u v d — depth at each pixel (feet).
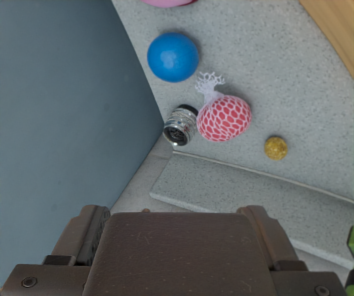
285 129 1.122
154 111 1.876
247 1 0.758
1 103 1.182
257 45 0.886
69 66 1.330
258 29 0.826
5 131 1.243
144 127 1.860
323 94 0.851
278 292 0.223
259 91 1.058
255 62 0.955
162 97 1.467
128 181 1.932
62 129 1.440
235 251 0.167
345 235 1.088
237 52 0.971
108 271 0.173
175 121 1.377
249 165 1.474
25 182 1.406
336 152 1.007
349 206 1.125
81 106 1.466
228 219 0.196
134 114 1.754
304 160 1.178
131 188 1.934
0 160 1.278
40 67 1.234
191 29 1.010
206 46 1.039
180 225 0.199
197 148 1.643
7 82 1.163
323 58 0.738
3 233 1.422
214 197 1.528
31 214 1.496
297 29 0.722
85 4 1.245
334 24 0.584
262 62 0.934
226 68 1.071
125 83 1.613
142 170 1.962
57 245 0.377
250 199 1.419
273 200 1.352
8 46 1.100
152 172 1.914
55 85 1.320
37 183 1.455
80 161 1.593
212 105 1.116
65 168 1.540
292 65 0.853
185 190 1.637
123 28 1.454
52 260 0.344
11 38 1.093
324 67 0.762
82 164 1.610
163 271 0.165
